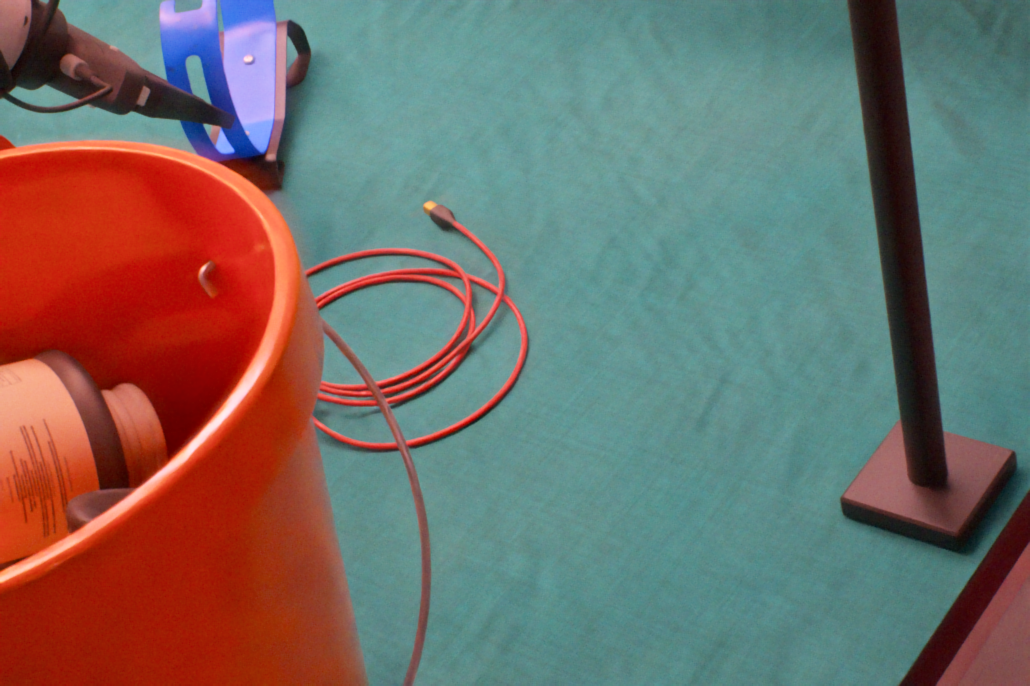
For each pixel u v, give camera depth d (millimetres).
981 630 930
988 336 995
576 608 911
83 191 780
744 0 1299
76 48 1086
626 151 1192
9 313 813
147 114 1105
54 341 821
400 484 1002
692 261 1094
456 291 1113
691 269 1089
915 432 886
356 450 1030
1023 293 1014
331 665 736
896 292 838
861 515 911
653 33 1291
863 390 983
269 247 699
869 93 779
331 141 1272
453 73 1306
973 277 1033
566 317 1079
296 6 1425
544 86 1269
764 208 1118
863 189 1112
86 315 814
